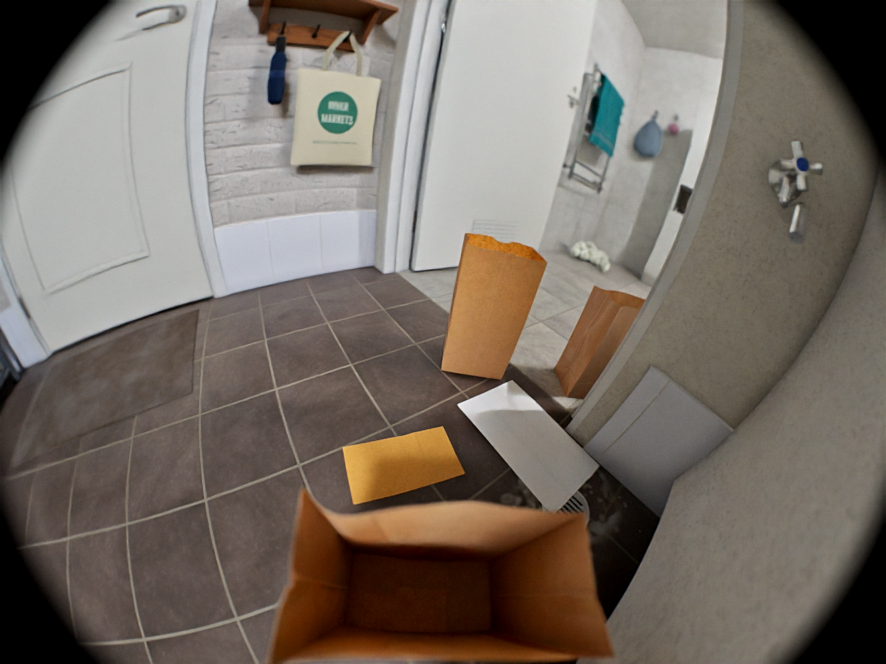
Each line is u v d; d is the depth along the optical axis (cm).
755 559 7.0
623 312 48.7
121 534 15.2
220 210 60.4
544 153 107.9
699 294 26.6
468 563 30.1
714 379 26.7
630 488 40.8
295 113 54.6
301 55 44.6
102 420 27.0
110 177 28.3
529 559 19.5
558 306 107.2
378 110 71.6
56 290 25.4
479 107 76.8
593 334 54.0
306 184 74.5
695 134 106.6
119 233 38.8
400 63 58.3
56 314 27.5
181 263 59.6
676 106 119.9
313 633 10.9
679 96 112.5
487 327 55.0
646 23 76.1
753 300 20.0
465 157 88.6
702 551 13.7
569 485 42.0
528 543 21.0
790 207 8.9
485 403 56.7
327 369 57.7
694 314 27.9
